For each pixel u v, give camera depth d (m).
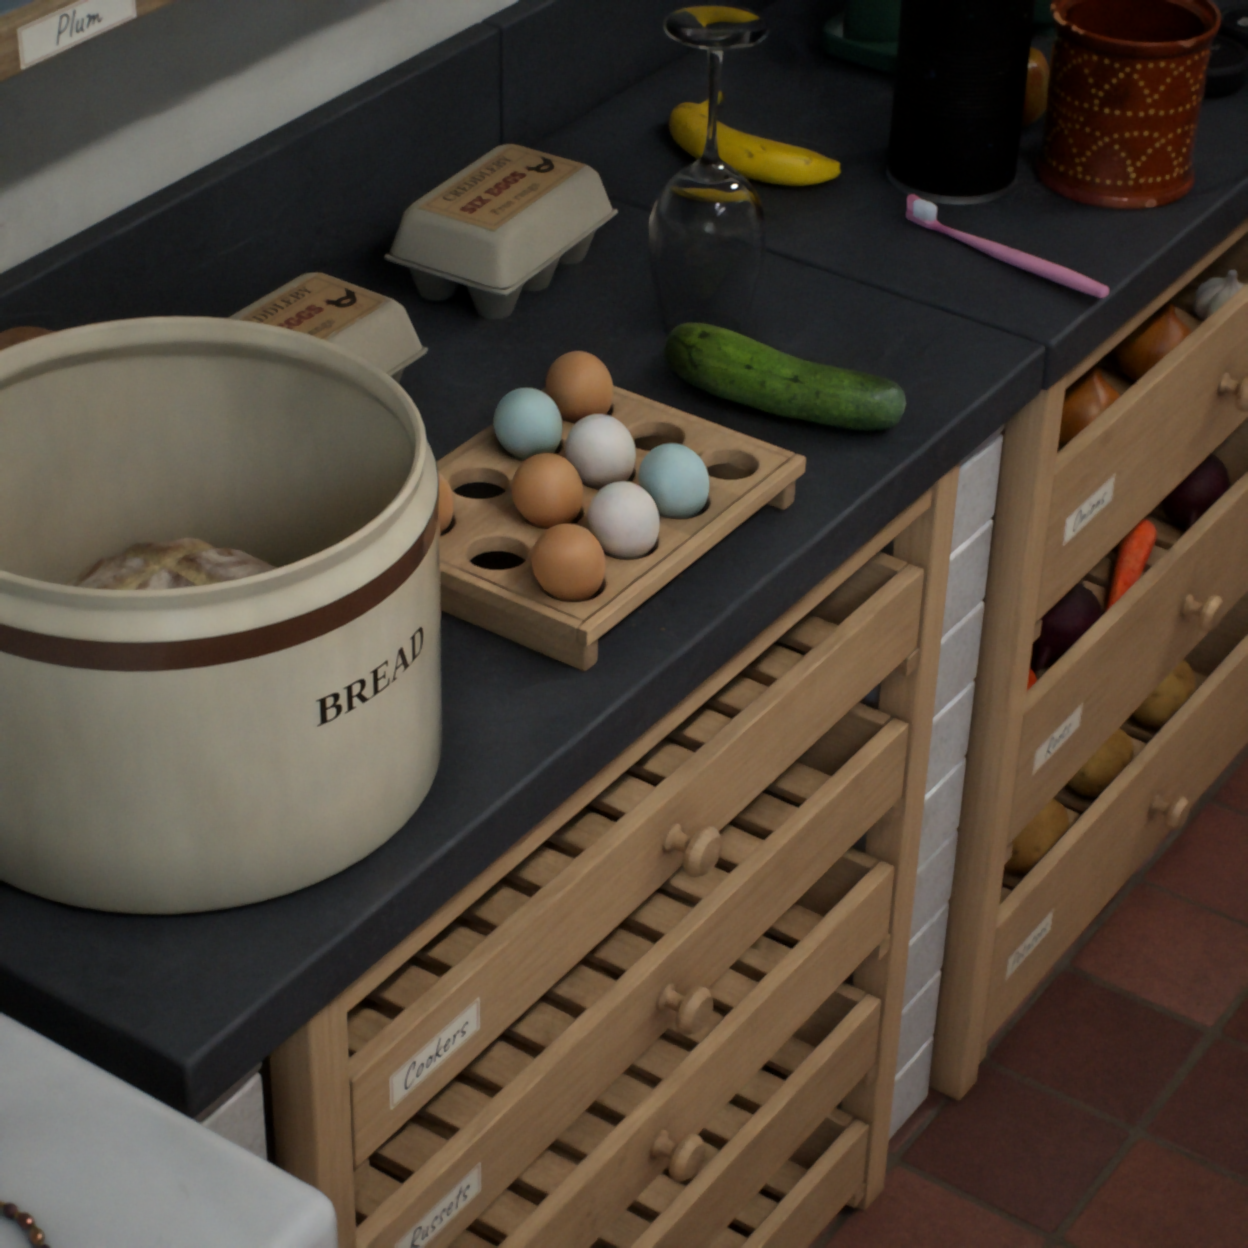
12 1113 1.320
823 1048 2.247
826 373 1.909
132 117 1.910
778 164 2.201
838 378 1.906
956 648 2.227
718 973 2.002
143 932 1.499
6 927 1.500
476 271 2.008
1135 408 2.307
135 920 1.506
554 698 1.674
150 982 1.468
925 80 2.157
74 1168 1.293
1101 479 2.298
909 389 1.974
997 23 2.122
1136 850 2.734
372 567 1.455
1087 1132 2.519
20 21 1.462
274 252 2.047
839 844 2.105
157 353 1.635
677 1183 2.208
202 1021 1.445
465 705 1.666
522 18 2.204
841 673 1.999
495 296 2.021
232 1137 1.579
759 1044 2.111
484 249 2.000
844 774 2.085
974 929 2.435
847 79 2.386
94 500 1.677
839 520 1.840
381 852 1.556
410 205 2.166
